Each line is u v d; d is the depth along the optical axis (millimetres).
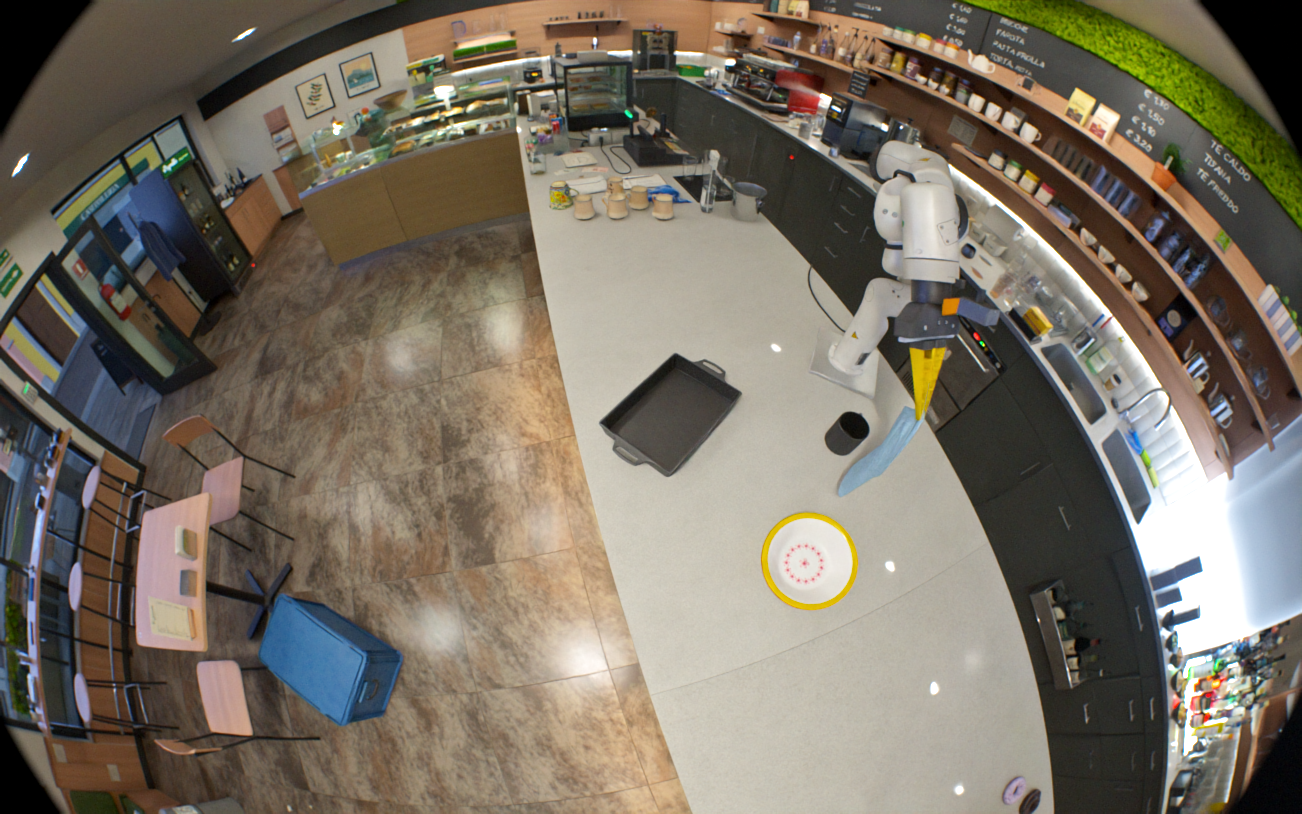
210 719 708
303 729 1115
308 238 3312
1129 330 949
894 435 533
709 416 973
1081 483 1060
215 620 1300
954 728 557
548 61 3338
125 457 1468
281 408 2098
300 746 1054
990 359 1490
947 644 674
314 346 2392
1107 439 1099
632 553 801
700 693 652
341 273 2865
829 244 2447
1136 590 709
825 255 2532
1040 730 492
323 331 2473
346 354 2345
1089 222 976
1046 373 1174
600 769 1237
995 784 439
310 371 2266
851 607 738
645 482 885
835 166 2046
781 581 755
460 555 1714
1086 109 605
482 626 1549
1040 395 1241
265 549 1598
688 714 629
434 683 1384
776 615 735
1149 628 588
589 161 1777
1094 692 779
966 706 583
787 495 875
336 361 2312
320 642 1152
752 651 697
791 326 1157
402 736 1218
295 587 1520
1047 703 1055
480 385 2220
